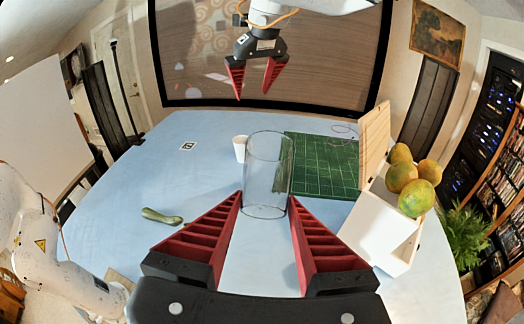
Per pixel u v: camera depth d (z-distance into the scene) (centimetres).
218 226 12.6
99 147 250.2
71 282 13.0
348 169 71.4
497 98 65.4
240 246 45.6
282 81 155.0
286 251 44.8
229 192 60.8
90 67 92.1
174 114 116.4
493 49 47.0
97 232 41.5
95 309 16.3
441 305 24.7
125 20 113.6
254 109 179.4
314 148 82.8
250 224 51.3
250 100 169.7
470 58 81.3
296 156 77.4
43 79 35.4
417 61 111.8
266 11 21.9
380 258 35.8
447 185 154.6
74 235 37.4
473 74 89.5
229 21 121.9
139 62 151.6
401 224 28.3
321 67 140.1
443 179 163.7
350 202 58.0
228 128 97.1
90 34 114.9
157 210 52.7
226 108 182.7
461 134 128.8
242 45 28.4
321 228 12.9
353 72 136.7
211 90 169.7
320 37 122.4
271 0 16.0
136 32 126.0
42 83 35.6
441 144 157.5
